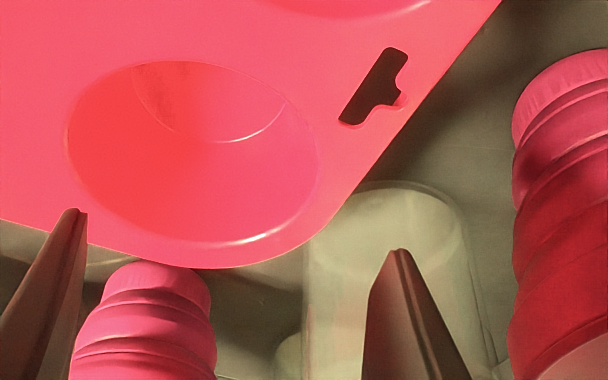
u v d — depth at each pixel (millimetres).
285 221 182
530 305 134
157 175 195
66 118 153
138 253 192
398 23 132
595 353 121
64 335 77
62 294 72
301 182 179
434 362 78
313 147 165
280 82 144
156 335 228
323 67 141
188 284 255
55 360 73
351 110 201
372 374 93
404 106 149
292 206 181
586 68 172
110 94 178
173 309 239
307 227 182
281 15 131
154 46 137
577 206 139
